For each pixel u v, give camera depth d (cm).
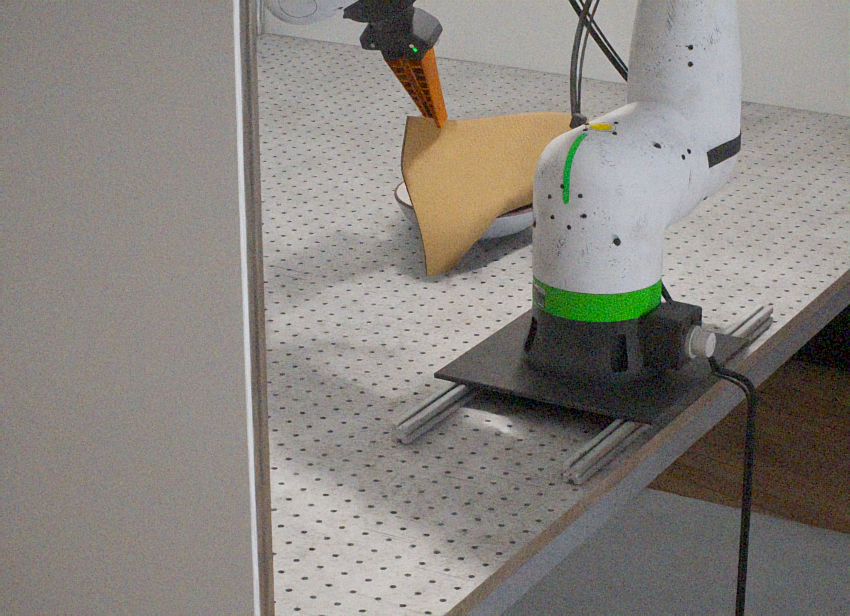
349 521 205.7
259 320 155.7
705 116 236.4
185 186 152.8
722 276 266.6
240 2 146.5
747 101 339.0
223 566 162.2
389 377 237.9
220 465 159.2
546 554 208.0
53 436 166.9
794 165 308.5
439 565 197.4
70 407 165.1
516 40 356.3
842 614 327.4
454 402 229.4
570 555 346.4
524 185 273.6
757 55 335.8
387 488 212.3
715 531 353.7
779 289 262.4
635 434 222.2
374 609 189.8
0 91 158.8
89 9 152.3
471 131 275.7
